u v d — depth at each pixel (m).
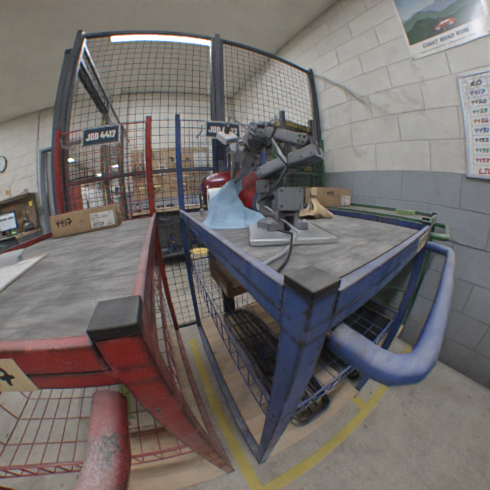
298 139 0.278
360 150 1.033
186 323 1.183
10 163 1.218
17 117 1.053
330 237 0.267
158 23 0.810
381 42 0.494
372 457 0.251
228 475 0.306
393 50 0.463
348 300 0.113
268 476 0.294
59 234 0.463
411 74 0.459
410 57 0.402
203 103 2.524
